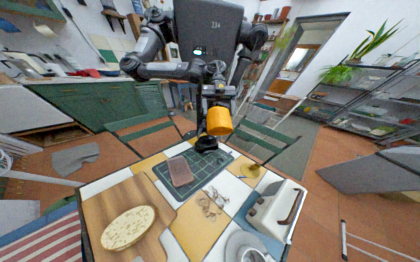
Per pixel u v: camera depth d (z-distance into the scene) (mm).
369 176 883
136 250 242
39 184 889
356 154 1652
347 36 1682
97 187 357
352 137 2082
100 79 1090
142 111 1640
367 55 1670
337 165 1065
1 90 792
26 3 734
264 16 2036
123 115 1504
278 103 2626
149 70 371
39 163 1041
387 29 1460
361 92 1922
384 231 843
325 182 1169
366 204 1009
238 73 553
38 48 969
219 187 396
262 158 1376
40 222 436
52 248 351
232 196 374
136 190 347
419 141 1630
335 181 1101
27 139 1067
